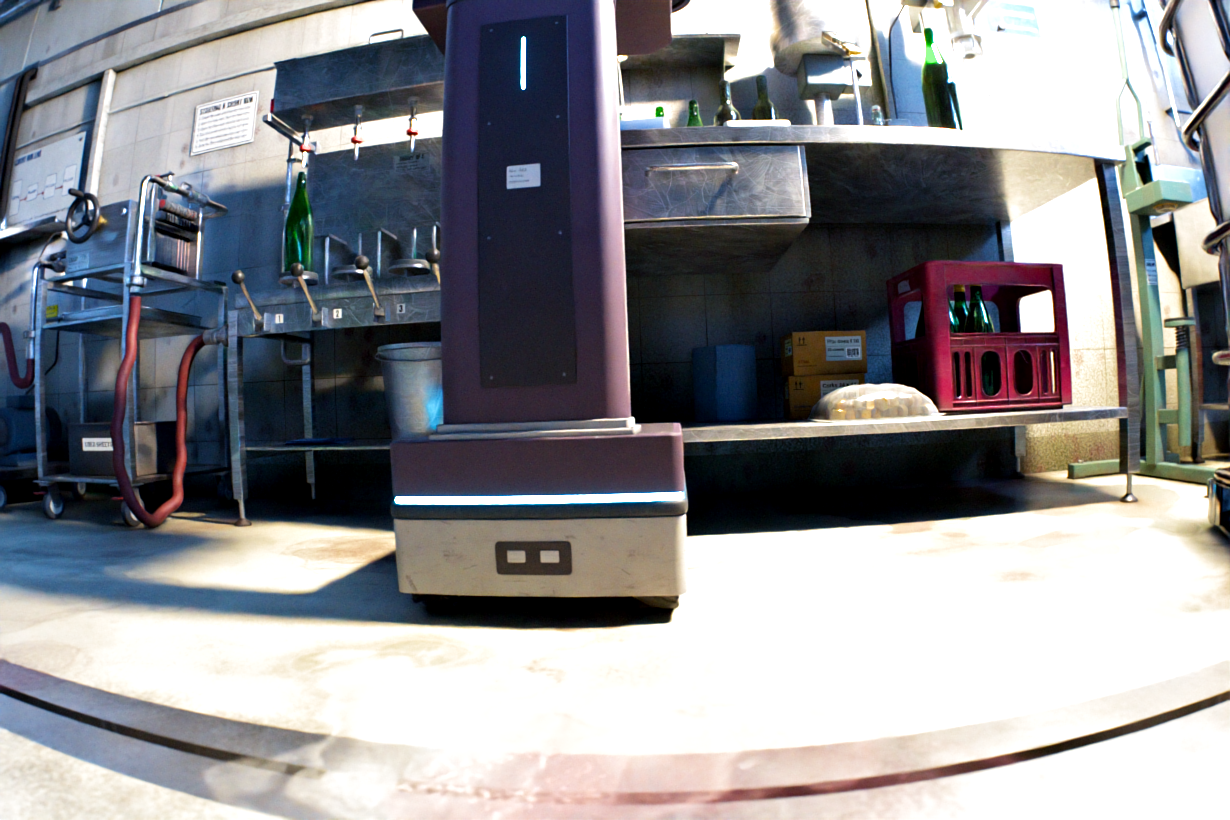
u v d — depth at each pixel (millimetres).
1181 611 631
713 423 1739
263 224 2194
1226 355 872
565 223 897
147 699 548
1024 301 2022
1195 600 653
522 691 651
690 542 1379
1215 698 419
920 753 463
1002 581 896
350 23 2189
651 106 2111
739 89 2094
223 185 2209
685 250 1631
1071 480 1774
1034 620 715
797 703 590
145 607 855
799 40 1706
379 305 1560
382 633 827
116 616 795
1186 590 696
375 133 2171
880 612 833
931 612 807
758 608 902
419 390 1689
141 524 1570
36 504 1816
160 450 1715
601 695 638
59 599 832
